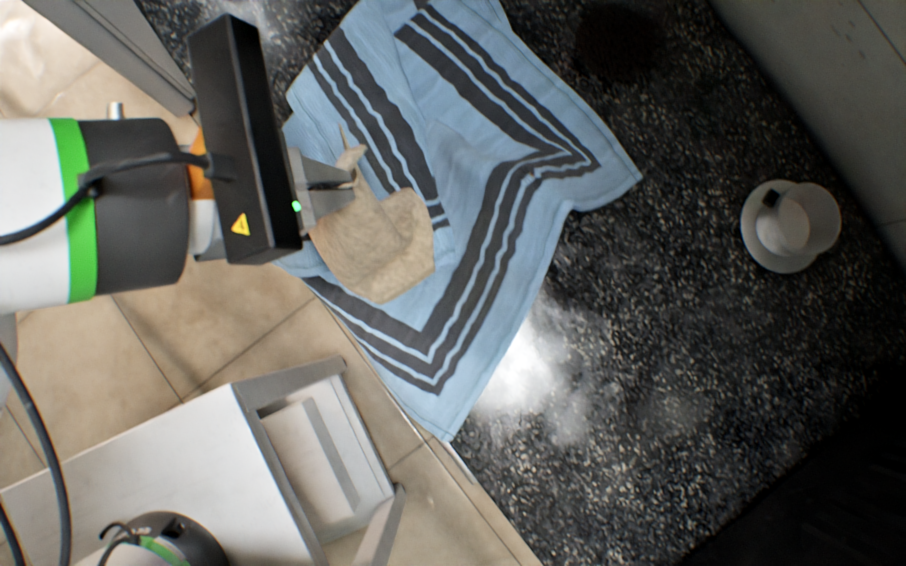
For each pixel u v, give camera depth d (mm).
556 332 633
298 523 728
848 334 634
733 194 639
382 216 513
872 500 485
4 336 358
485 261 611
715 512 628
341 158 498
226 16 311
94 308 1469
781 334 634
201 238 376
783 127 641
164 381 1464
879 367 633
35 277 304
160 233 338
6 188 283
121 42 1082
